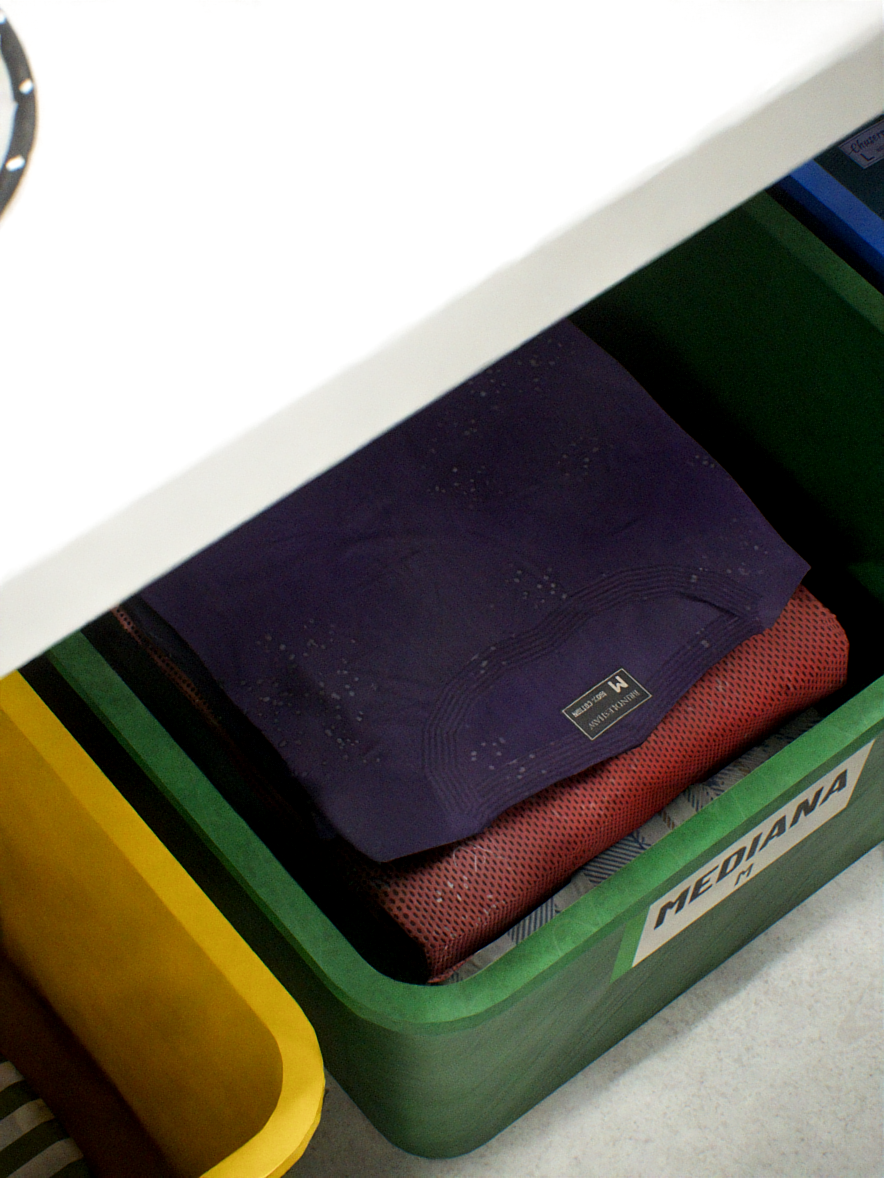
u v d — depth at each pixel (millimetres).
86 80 657
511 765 1214
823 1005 1333
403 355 631
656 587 1262
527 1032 1181
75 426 602
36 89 655
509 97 654
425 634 1250
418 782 1210
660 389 1410
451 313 632
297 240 630
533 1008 1156
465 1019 1061
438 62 660
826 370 1285
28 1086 1244
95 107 652
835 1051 1320
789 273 1271
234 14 668
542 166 642
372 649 1247
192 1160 1242
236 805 1323
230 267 626
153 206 636
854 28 669
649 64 659
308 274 625
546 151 644
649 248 672
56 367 611
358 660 1244
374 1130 1299
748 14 668
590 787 1248
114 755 1261
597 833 1250
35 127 643
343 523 1283
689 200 668
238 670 1241
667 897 1166
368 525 1282
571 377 1328
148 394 607
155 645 1293
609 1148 1294
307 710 1229
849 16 669
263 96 654
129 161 643
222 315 618
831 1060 1318
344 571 1269
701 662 1243
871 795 1280
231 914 1260
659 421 1315
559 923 1080
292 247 629
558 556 1271
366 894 1248
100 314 619
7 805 1199
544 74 658
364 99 653
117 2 671
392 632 1251
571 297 663
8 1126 1230
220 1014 1097
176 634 1275
